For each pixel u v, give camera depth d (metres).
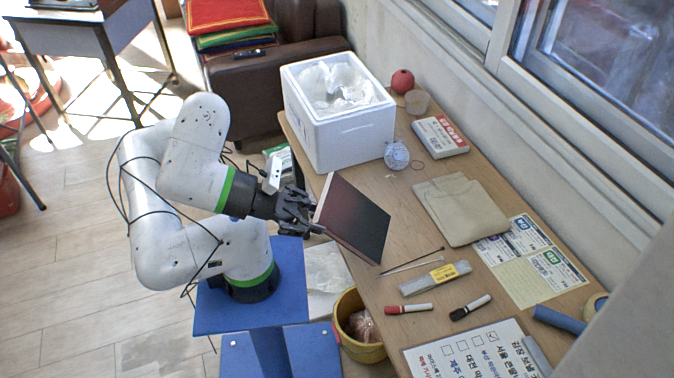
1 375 1.827
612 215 1.127
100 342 1.917
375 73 2.370
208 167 0.922
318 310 1.969
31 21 2.399
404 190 1.471
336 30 2.559
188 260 1.029
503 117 1.435
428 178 1.507
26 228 2.363
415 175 1.518
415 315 1.161
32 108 2.670
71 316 2.004
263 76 2.422
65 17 2.365
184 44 3.698
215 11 2.482
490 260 1.273
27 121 2.954
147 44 3.709
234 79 2.375
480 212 1.374
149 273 1.011
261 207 0.962
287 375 1.641
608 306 0.244
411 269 1.259
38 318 2.001
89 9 2.404
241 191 0.935
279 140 2.824
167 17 4.003
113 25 2.492
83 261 2.210
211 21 2.410
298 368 1.812
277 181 0.923
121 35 2.568
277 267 1.251
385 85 2.287
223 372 1.806
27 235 2.330
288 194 1.047
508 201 1.429
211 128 0.913
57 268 2.184
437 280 1.212
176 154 0.900
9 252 2.256
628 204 1.087
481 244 1.312
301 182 1.988
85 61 3.538
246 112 2.534
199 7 2.549
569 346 1.097
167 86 3.271
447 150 1.563
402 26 1.943
